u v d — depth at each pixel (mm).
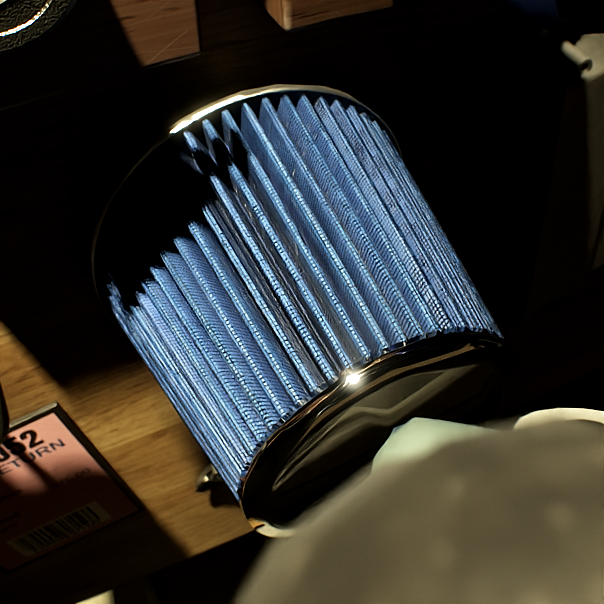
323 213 240
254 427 221
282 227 241
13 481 413
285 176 244
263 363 225
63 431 400
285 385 215
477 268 458
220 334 234
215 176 248
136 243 260
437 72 336
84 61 223
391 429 240
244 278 231
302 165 248
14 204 284
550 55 336
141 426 437
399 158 293
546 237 405
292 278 228
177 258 252
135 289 264
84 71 225
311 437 217
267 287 240
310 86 275
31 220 293
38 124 264
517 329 578
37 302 327
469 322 231
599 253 469
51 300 330
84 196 297
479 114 359
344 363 211
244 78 291
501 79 331
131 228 264
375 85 325
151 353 265
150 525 538
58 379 372
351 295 222
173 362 254
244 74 290
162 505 523
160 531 553
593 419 123
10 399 366
